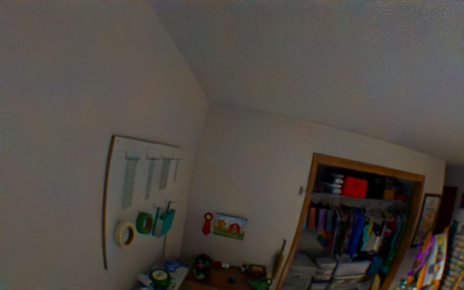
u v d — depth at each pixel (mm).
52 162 269
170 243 1216
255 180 1582
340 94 906
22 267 110
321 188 2227
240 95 1350
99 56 357
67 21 210
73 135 333
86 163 392
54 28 185
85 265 348
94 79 366
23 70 147
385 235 1607
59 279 219
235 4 461
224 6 477
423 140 1083
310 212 1677
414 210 1431
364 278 1650
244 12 493
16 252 111
